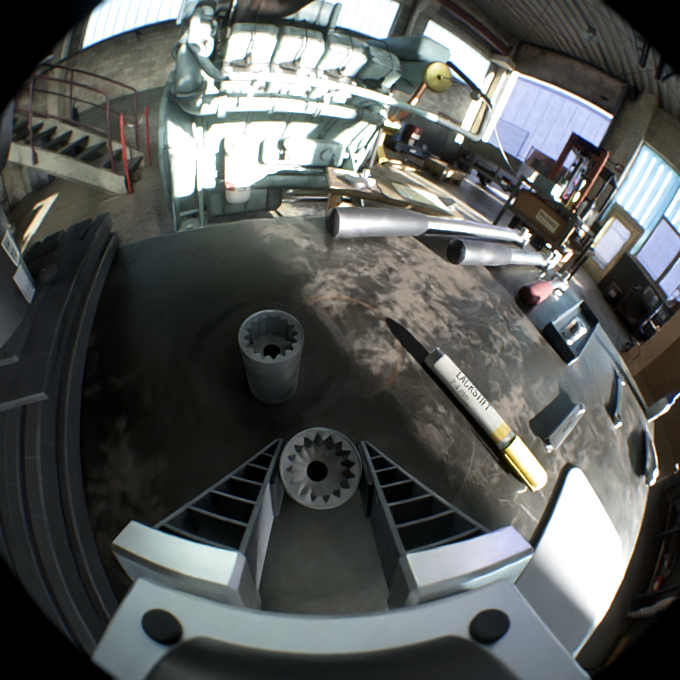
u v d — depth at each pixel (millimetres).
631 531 103
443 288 248
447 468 135
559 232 1011
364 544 99
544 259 404
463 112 5436
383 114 812
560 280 378
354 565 91
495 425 145
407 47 627
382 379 163
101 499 67
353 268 228
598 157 1770
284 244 225
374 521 66
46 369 57
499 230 382
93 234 121
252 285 184
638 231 2987
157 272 166
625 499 133
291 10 339
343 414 142
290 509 103
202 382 129
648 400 601
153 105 2443
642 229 2849
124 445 91
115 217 1452
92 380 101
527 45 2662
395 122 952
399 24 2663
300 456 92
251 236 222
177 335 141
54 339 66
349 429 137
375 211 246
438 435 147
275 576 79
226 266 189
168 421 109
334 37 441
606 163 3057
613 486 143
